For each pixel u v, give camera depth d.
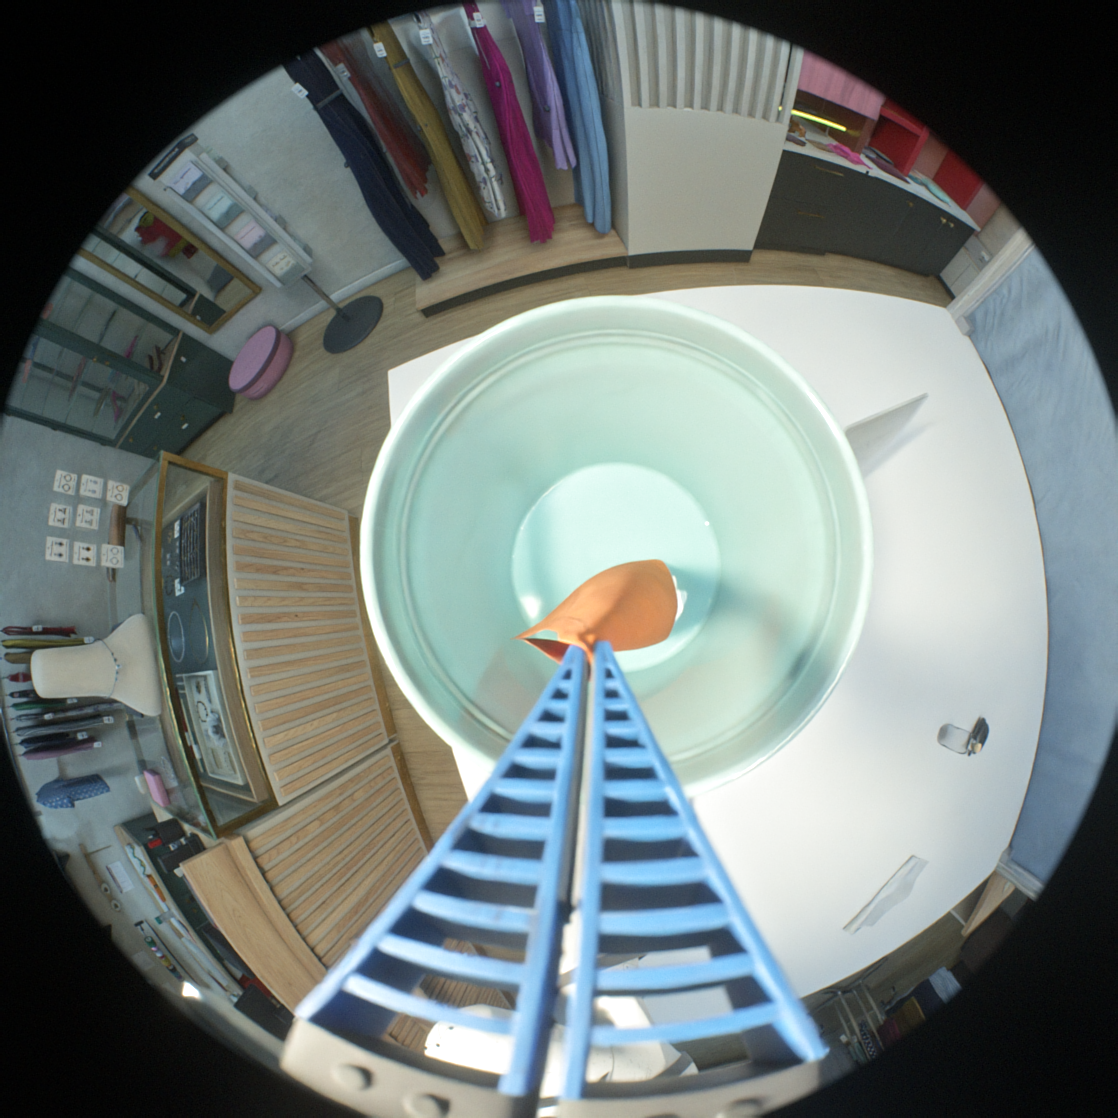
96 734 0.851
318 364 1.578
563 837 0.053
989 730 0.344
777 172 0.729
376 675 1.367
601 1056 0.110
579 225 1.294
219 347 1.444
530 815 0.067
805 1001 0.923
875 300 0.424
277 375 1.587
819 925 0.373
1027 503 0.345
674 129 0.585
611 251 1.262
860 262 1.190
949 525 0.394
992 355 0.330
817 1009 0.851
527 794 0.064
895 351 0.418
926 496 0.405
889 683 0.403
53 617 0.689
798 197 0.841
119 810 0.786
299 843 0.697
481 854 0.060
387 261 1.461
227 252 0.857
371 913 0.788
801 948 0.371
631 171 0.807
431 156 0.673
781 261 1.266
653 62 0.291
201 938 0.646
